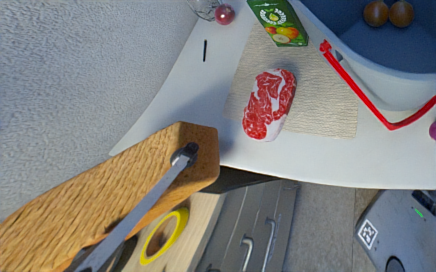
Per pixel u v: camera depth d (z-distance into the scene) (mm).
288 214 747
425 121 423
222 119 459
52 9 398
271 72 503
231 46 599
